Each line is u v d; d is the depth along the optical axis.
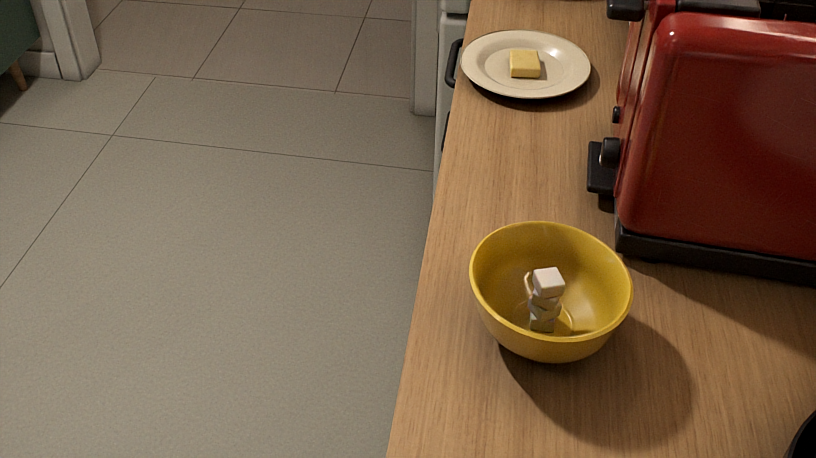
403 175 2.021
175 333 1.642
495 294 0.525
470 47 0.785
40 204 1.983
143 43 2.611
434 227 0.599
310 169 2.054
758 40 0.446
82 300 1.724
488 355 0.504
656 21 0.492
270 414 1.481
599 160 0.581
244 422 1.469
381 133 2.167
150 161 2.106
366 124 2.203
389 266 1.770
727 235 0.521
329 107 2.275
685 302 0.533
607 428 0.460
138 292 1.736
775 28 0.452
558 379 0.488
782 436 0.452
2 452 1.439
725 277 0.549
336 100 2.302
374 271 1.760
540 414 0.469
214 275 1.768
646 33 0.516
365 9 2.744
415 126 2.186
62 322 1.677
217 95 2.347
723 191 0.502
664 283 0.547
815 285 0.540
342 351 1.589
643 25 0.538
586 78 0.733
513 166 0.654
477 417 0.469
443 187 0.636
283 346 1.605
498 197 0.624
